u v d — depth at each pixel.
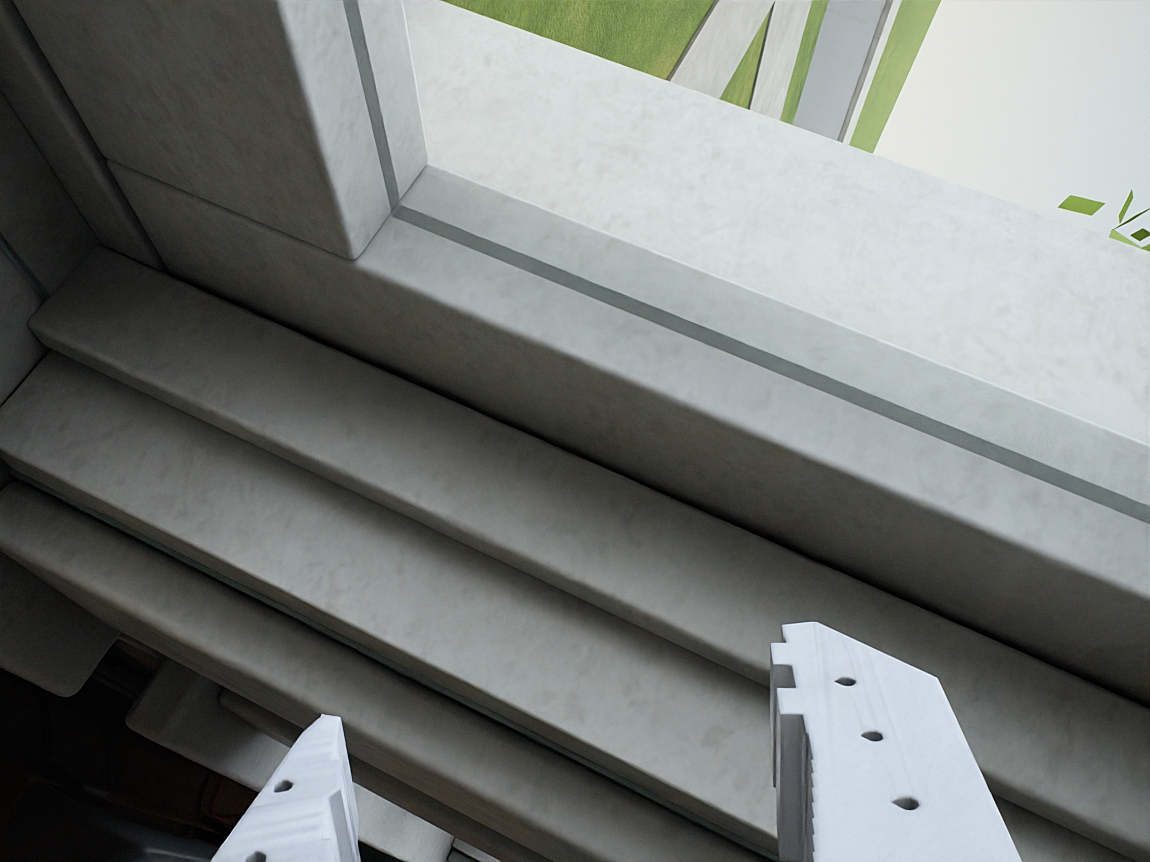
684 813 0.229
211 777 0.950
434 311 0.214
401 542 0.237
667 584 0.221
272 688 0.243
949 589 0.213
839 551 0.221
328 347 0.249
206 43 0.171
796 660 0.106
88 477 0.244
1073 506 0.190
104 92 0.201
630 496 0.231
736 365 0.204
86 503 0.257
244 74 0.173
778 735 0.099
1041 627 0.208
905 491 0.191
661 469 0.228
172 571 0.255
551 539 0.226
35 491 0.266
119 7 0.174
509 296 0.211
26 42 0.198
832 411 0.199
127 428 0.251
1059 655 0.215
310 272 0.226
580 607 0.231
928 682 0.100
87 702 0.690
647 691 0.222
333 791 0.091
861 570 0.224
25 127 0.226
